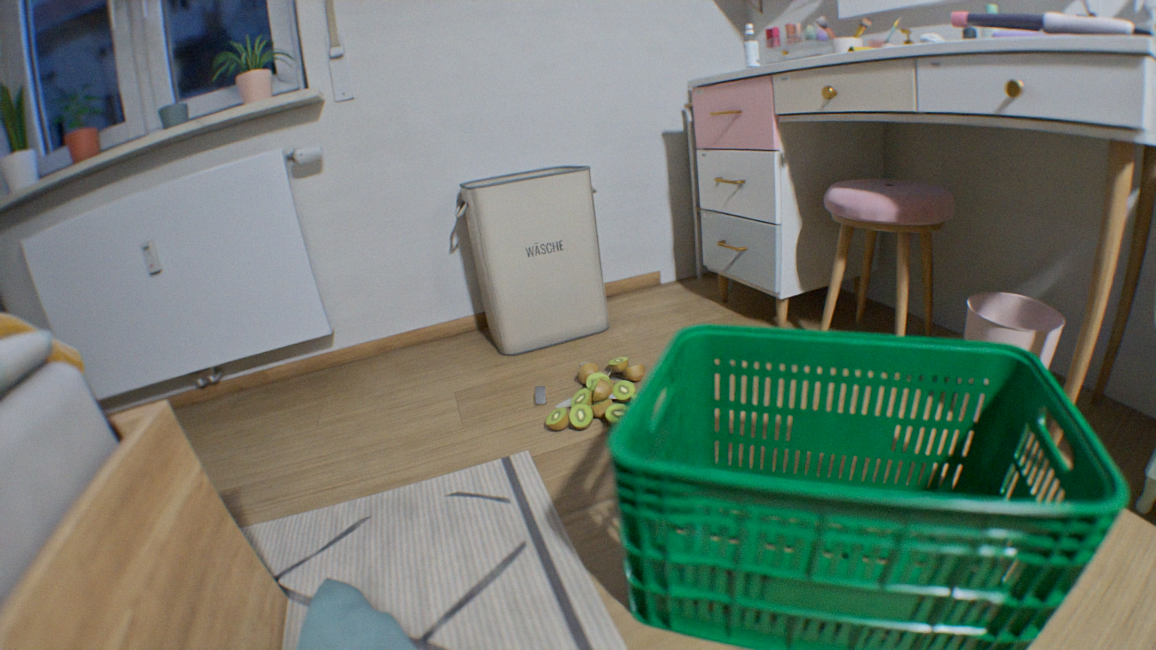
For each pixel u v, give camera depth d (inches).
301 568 27.67
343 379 56.09
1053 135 31.30
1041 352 27.13
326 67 47.86
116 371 44.36
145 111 43.29
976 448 24.37
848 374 26.44
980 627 15.13
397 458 39.73
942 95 26.29
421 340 63.63
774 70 40.41
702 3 61.90
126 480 14.11
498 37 54.24
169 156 43.40
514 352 56.67
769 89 42.31
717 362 49.44
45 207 37.29
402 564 28.13
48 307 38.00
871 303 58.56
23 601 7.00
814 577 17.56
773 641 20.35
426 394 50.27
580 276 56.51
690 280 75.24
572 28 57.09
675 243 74.09
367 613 22.15
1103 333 30.96
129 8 37.30
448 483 35.77
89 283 40.02
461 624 23.74
